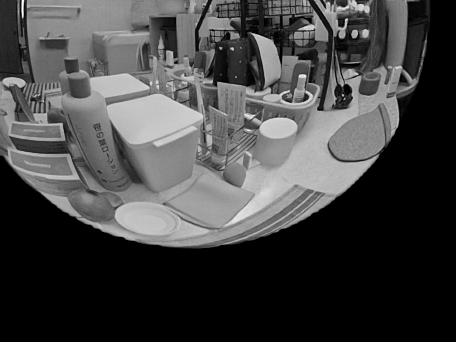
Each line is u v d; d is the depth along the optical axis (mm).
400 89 164
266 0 508
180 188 173
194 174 212
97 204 67
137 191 154
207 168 228
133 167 189
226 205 117
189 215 99
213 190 150
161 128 175
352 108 268
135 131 163
